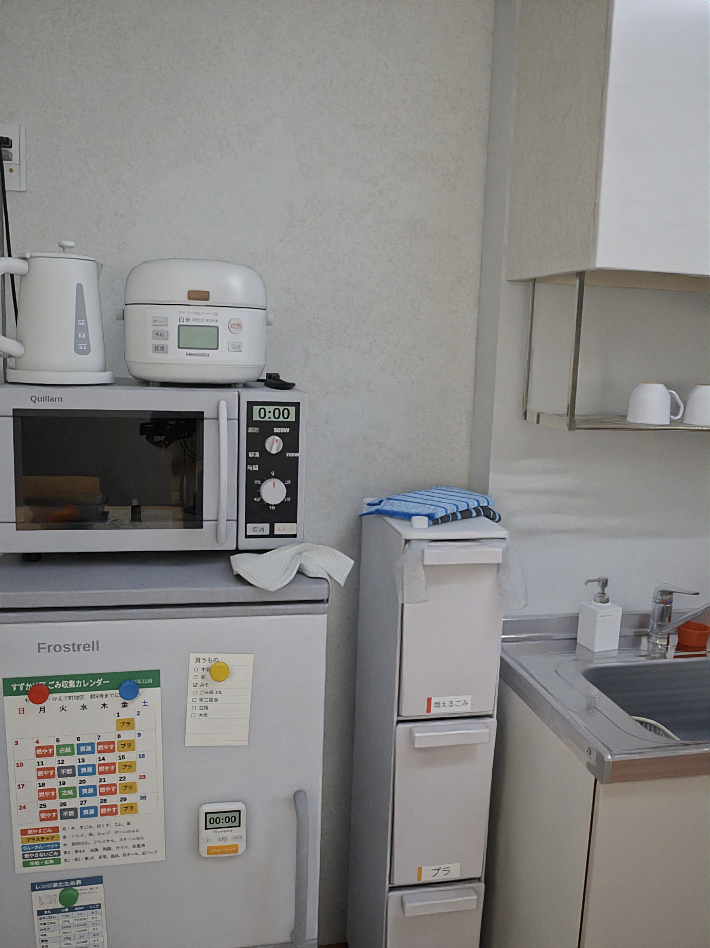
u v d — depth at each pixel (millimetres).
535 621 1814
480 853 1629
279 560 1240
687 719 1745
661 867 1363
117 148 1618
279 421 1280
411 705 1545
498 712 1723
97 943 1242
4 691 1152
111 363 1682
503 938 1689
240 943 1292
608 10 1294
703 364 1821
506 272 1696
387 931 1618
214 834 1237
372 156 1721
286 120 1674
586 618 1765
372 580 1718
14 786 1177
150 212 1650
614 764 1292
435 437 1848
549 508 1801
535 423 1669
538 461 1778
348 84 1687
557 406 1766
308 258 1728
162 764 1217
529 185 1584
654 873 1362
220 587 1193
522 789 1603
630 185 1332
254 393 1267
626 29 1289
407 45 1698
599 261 1342
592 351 1762
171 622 1187
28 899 1210
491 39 1731
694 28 1311
